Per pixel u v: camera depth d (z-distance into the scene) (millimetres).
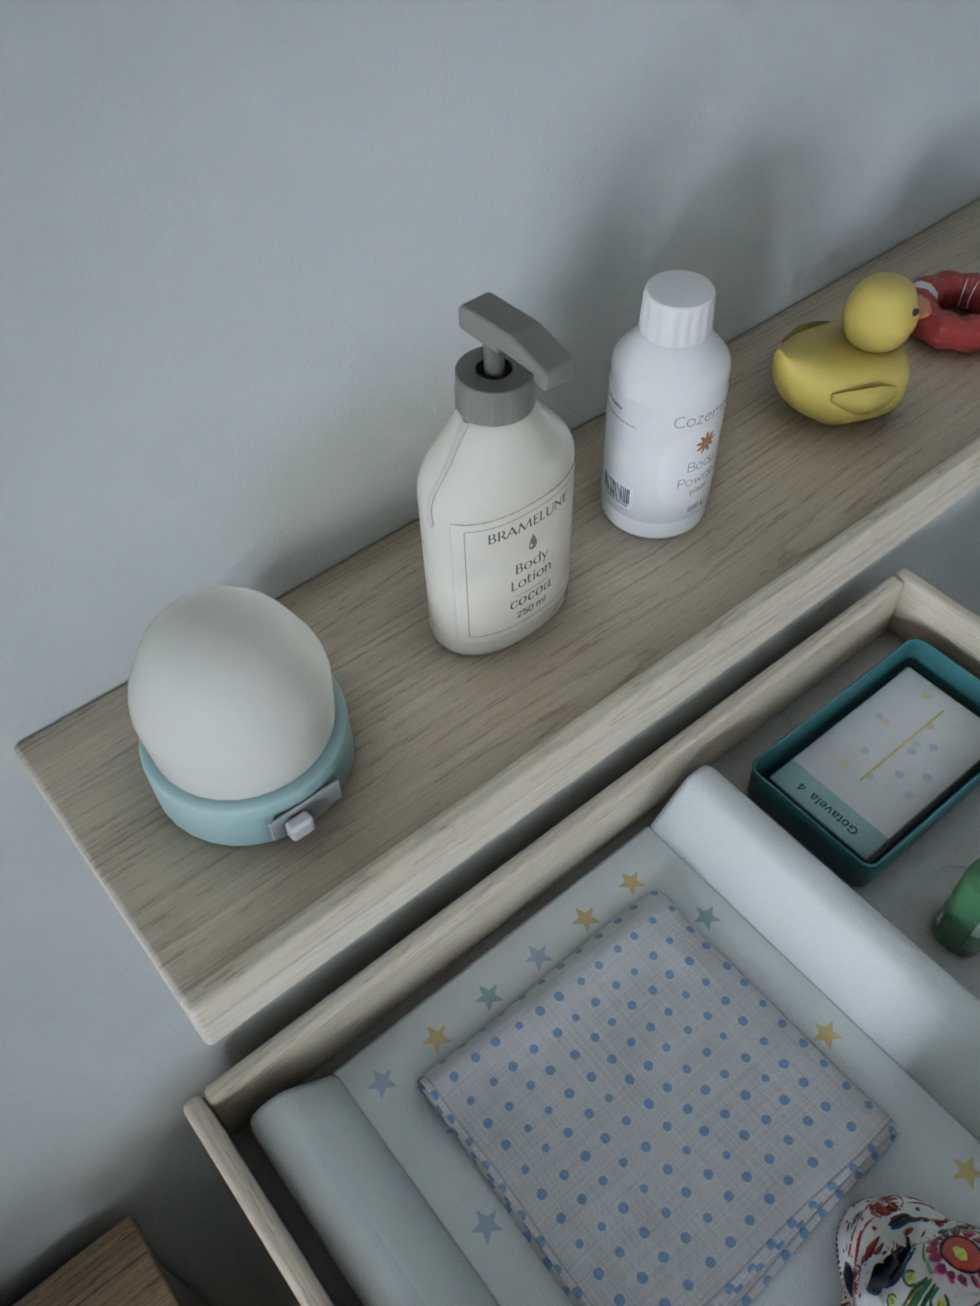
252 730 418
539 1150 794
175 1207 944
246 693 412
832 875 892
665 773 962
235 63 381
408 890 460
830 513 586
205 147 391
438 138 453
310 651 438
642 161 539
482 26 435
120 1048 727
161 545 488
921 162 704
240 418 474
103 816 478
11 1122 696
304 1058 829
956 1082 812
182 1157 893
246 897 452
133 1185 865
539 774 475
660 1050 838
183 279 417
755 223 629
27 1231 797
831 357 607
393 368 514
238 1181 743
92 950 640
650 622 541
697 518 574
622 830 979
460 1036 854
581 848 940
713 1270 744
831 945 870
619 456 544
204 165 395
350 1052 871
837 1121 802
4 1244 787
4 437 409
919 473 604
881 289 587
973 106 704
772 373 626
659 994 865
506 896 895
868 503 590
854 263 726
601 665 524
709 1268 745
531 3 443
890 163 682
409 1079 835
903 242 747
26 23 333
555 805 952
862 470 606
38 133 353
